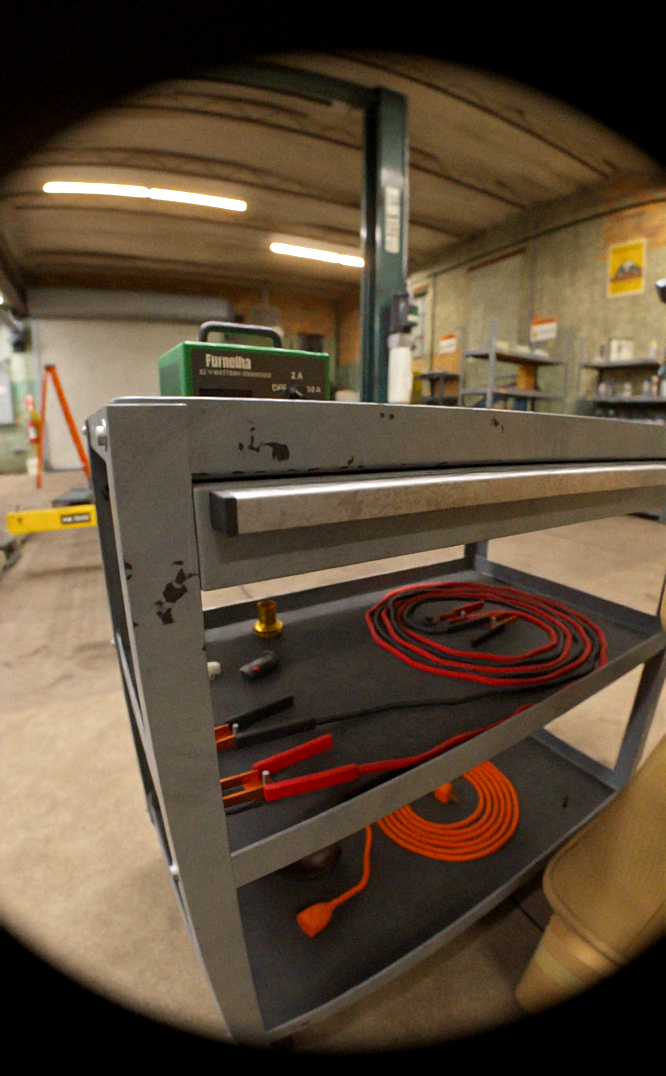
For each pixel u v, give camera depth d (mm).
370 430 298
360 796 390
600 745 1189
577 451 434
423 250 7137
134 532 231
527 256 5566
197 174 4361
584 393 5202
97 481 653
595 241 4683
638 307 4417
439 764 440
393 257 3337
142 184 4704
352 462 297
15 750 1127
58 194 4690
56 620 1952
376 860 732
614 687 1470
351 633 788
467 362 6888
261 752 496
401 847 757
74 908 720
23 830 878
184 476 238
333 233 6493
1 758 1090
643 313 4382
